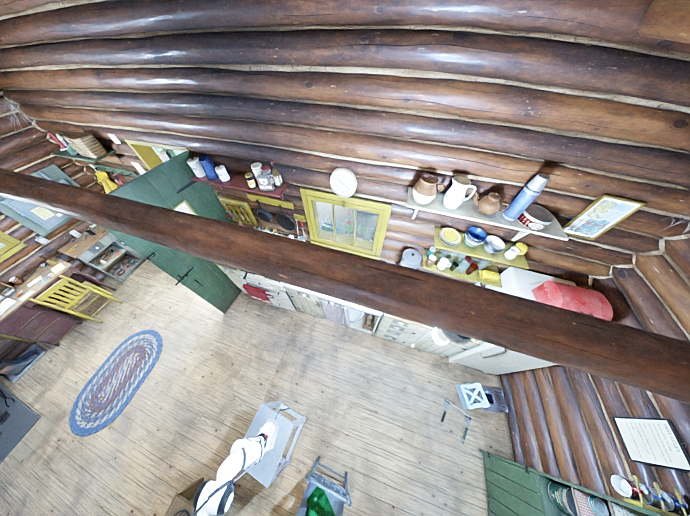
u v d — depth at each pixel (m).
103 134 2.050
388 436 2.077
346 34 0.941
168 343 2.651
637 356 0.363
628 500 0.879
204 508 0.910
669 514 0.806
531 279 1.564
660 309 1.142
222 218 2.432
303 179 1.713
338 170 1.485
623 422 1.181
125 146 2.118
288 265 0.512
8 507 1.685
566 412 1.548
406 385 2.360
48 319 2.461
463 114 1.049
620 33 0.677
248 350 2.604
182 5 1.016
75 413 2.147
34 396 2.240
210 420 2.146
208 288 2.511
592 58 0.742
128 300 3.050
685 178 0.901
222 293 2.770
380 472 1.901
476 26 0.808
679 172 0.892
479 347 1.845
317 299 2.263
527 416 1.920
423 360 2.530
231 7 0.964
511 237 1.501
